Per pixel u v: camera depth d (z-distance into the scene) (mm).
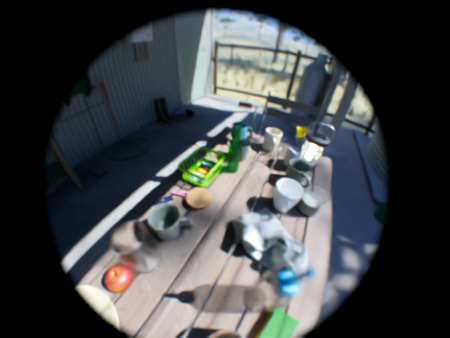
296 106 1095
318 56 1672
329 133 1164
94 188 1515
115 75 1767
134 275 370
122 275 316
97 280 348
